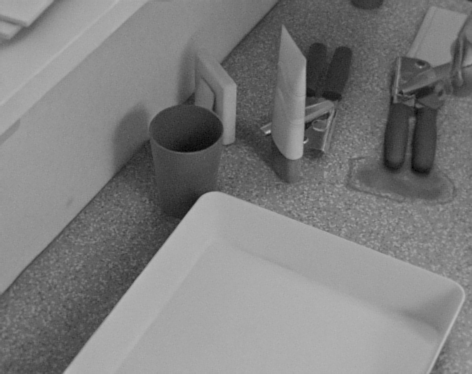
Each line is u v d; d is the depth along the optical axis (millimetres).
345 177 1160
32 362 979
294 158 1122
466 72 593
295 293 1038
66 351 988
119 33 1059
